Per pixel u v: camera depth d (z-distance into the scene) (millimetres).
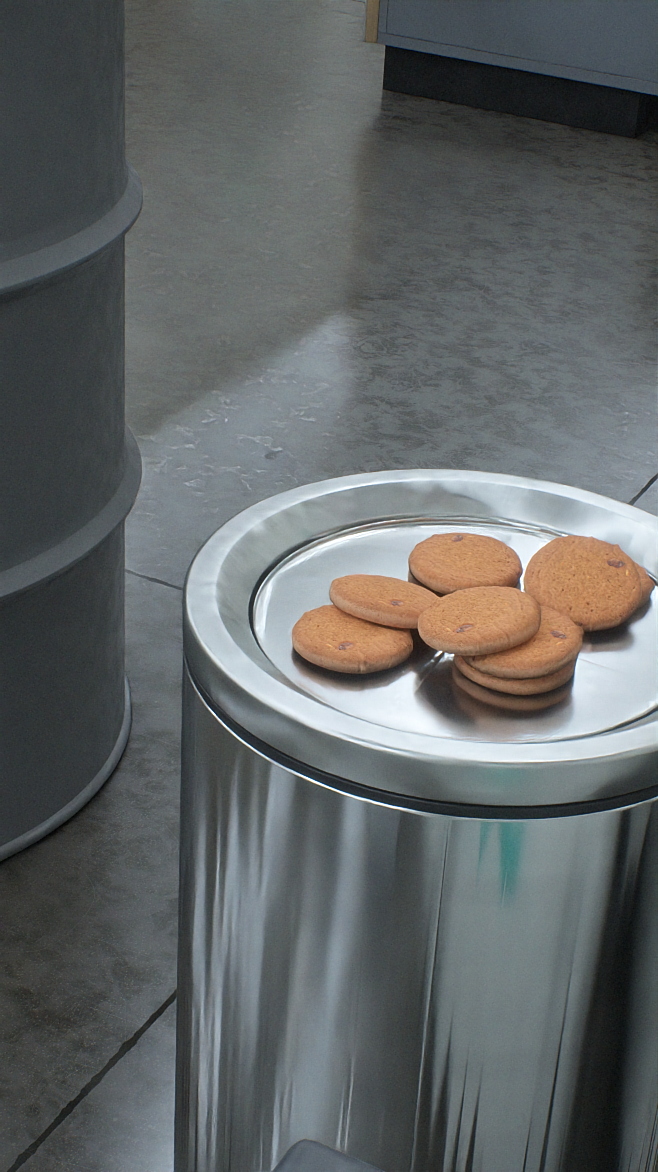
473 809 864
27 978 1601
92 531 1681
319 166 3605
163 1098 1489
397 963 914
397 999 925
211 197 3411
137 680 2011
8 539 1592
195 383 2692
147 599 2160
